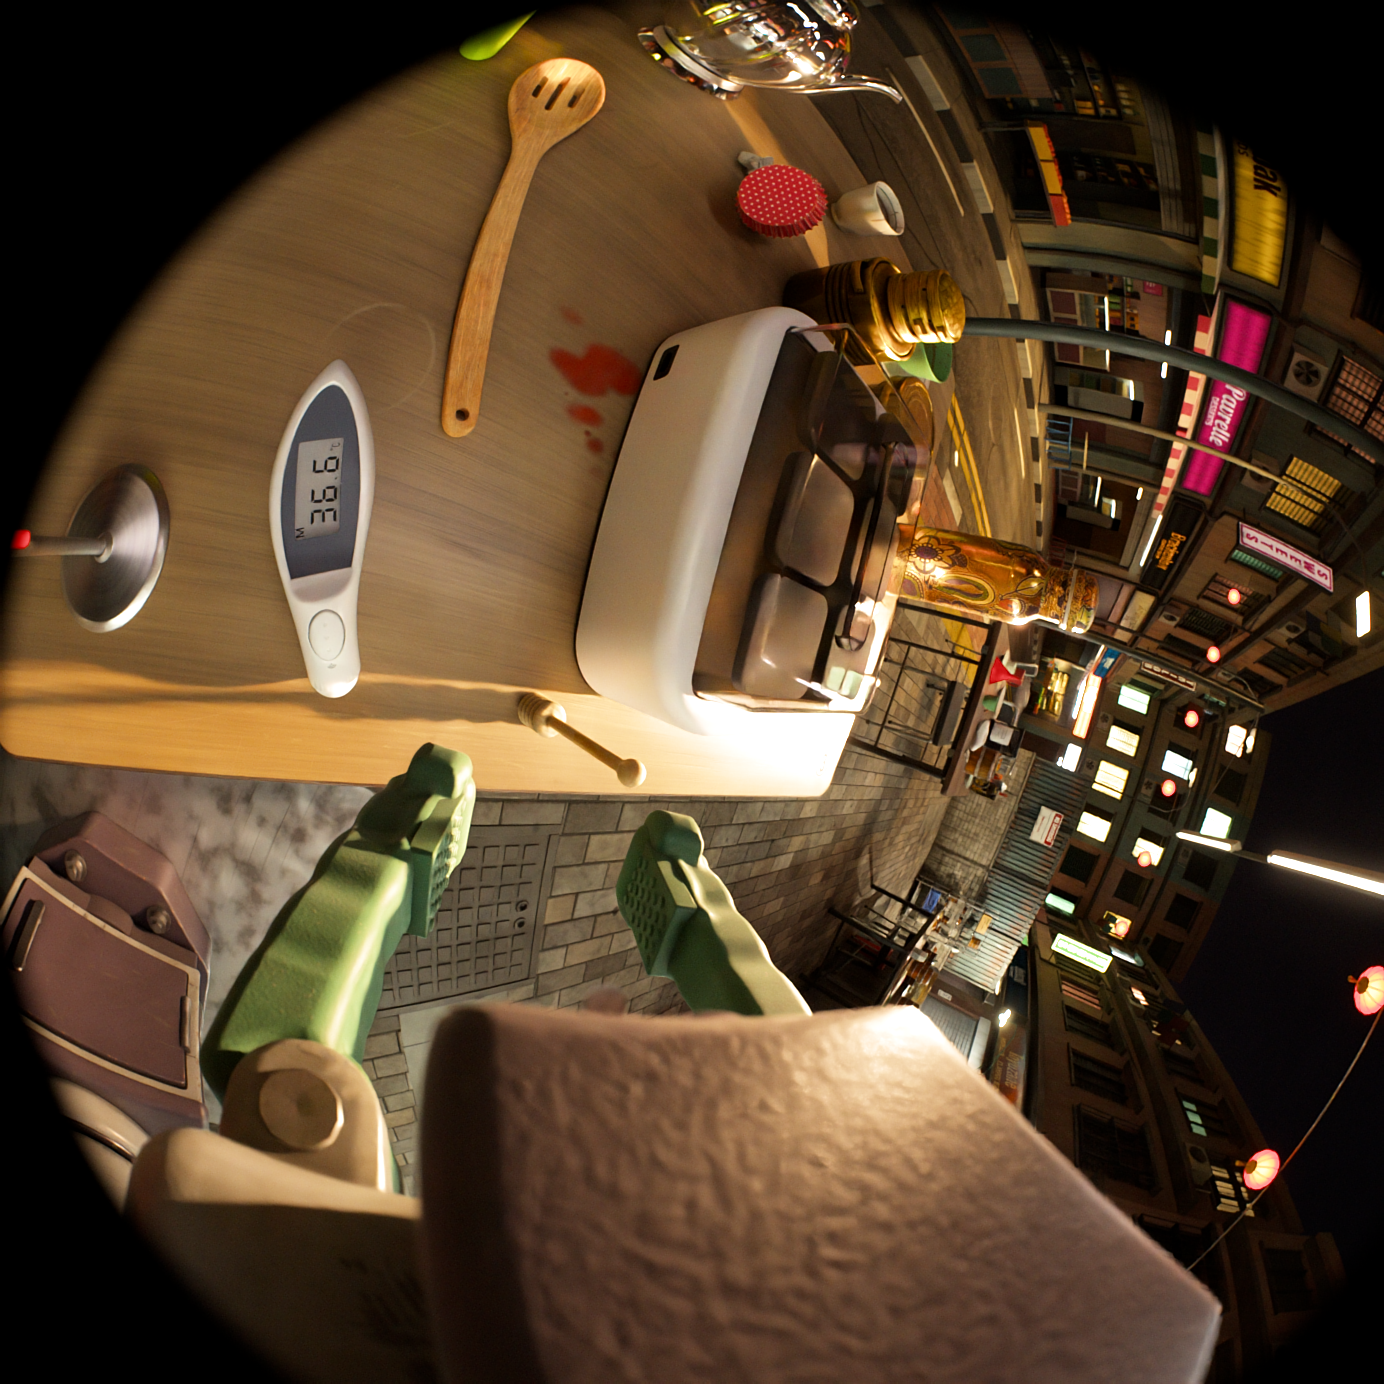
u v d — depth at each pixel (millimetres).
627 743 307
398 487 129
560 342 148
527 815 1058
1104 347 752
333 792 264
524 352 138
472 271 84
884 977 4604
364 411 80
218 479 54
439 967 928
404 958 832
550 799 1106
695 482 174
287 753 125
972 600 368
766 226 153
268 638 104
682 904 94
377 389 95
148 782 103
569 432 182
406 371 101
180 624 62
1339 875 709
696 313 192
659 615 192
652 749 329
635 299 160
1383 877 434
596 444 197
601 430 195
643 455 194
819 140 124
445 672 186
